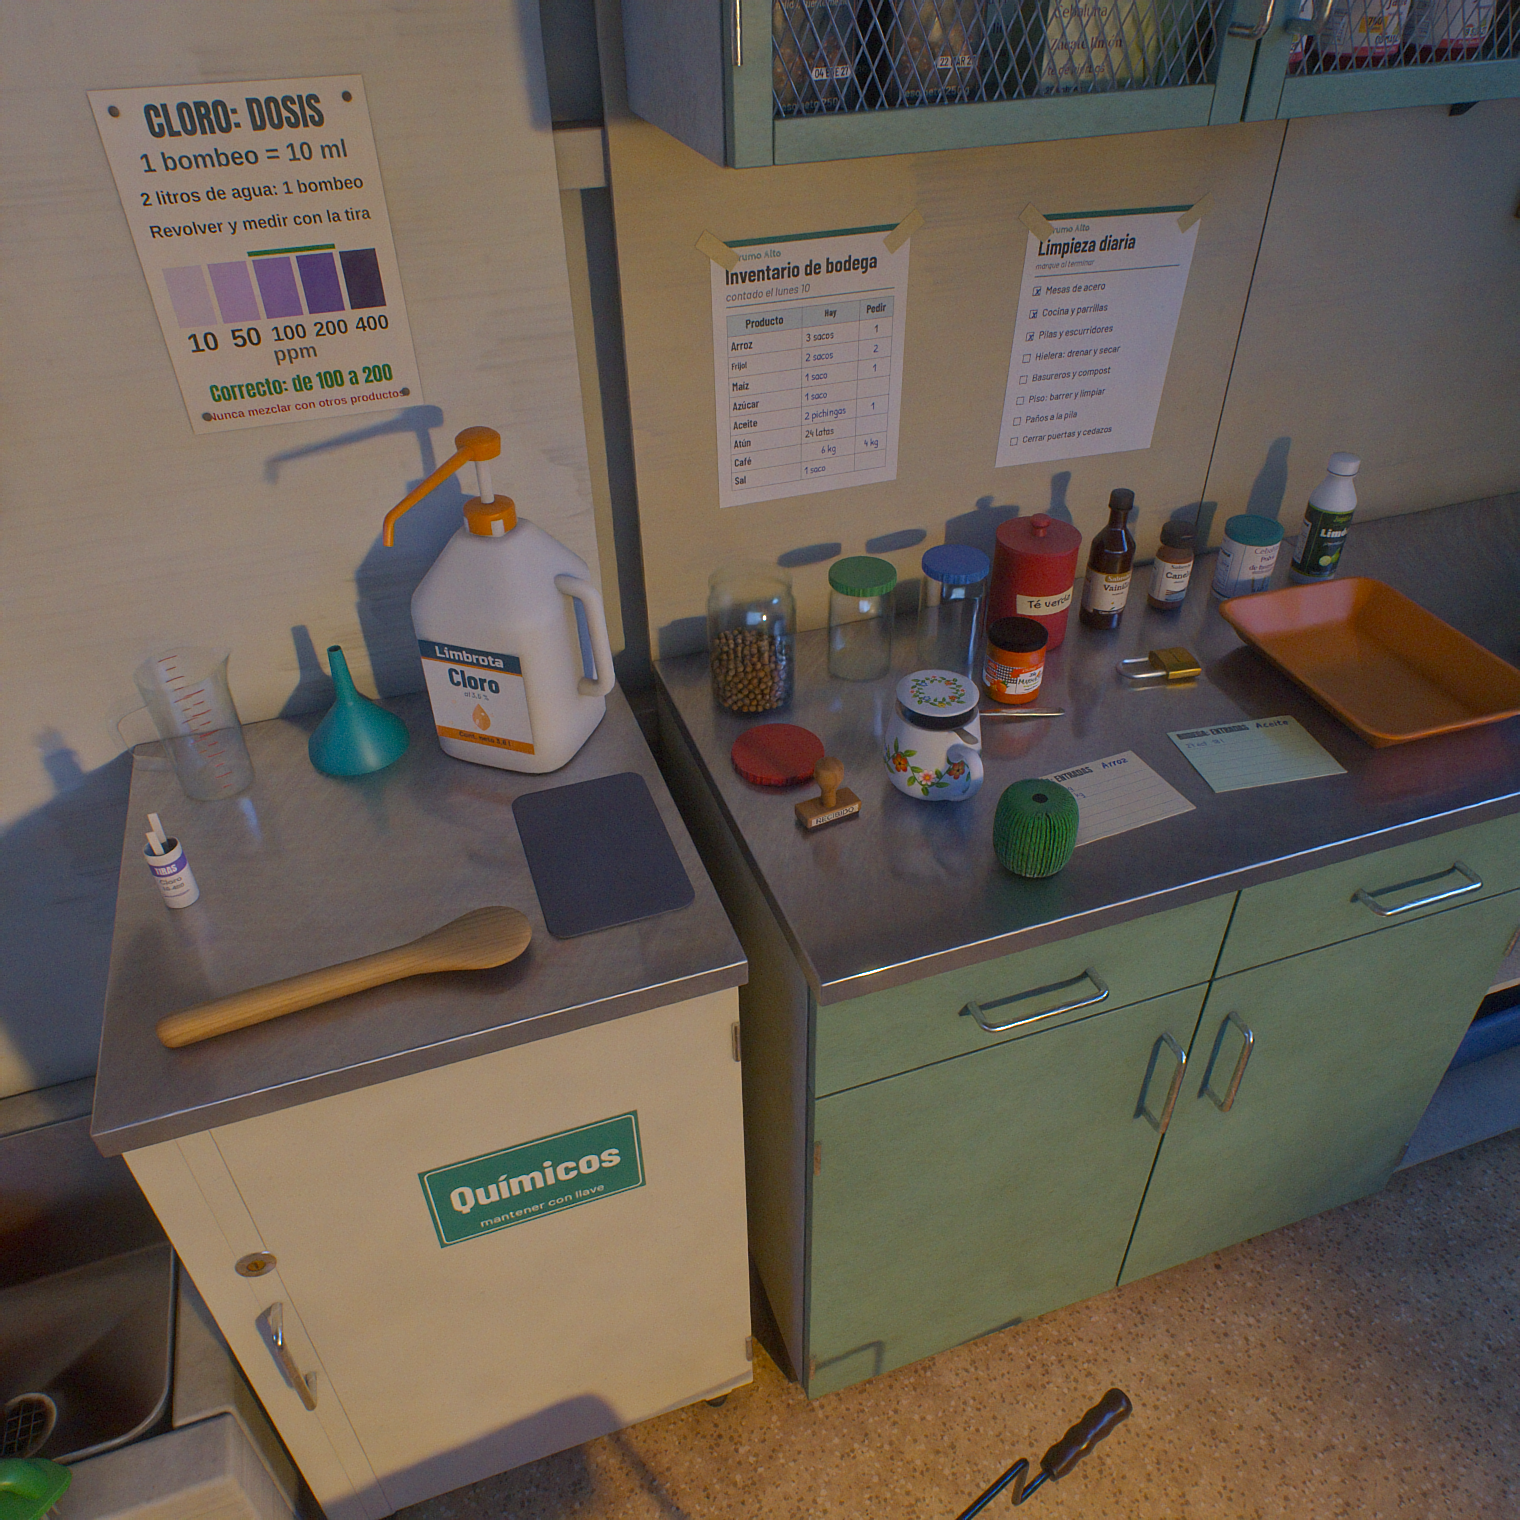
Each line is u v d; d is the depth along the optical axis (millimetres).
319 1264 1087
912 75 931
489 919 1028
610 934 1038
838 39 834
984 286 1293
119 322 1044
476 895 1080
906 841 1160
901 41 916
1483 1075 1874
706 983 1011
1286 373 1494
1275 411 1523
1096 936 1138
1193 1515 1484
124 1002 985
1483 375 1604
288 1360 1089
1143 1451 1543
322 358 1113
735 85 820
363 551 1234
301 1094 930
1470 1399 1589
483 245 1105
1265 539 1453
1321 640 1433
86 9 918
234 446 1134
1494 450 1693
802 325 1250
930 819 1185
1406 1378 1612
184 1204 986
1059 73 964
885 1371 1533
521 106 1050
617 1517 1492
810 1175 1224
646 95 1014
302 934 1044
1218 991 1268
